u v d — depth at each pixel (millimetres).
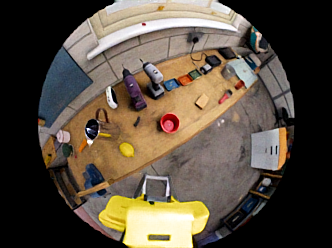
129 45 425
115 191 1206
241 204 1136
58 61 170
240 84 653
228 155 1475
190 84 697
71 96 410
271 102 1950
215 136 1532
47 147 393
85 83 432
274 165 796
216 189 1324
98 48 295
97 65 409
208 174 1385
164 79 690
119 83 660
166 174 1352
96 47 297
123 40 338
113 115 606
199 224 89
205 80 720
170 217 55
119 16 257
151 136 597
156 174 1341
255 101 1818
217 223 1102
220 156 1463
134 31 330
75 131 551
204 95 654
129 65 578
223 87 724
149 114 625
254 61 1074
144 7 264
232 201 1254
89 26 167
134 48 466
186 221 53
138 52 514
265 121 1731
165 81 662
